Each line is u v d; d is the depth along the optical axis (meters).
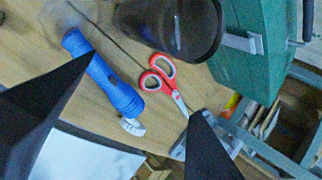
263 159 1.367
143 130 0.291
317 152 0.400
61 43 0.184
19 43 0.159
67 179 0.275
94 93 0.260
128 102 0.254
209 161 0.097
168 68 0.334
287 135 1.326
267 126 0.731
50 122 0.051
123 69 0.276
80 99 0.248
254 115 0.748
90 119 0.272
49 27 0.179
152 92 0.334
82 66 0.067
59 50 0.200
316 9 0.306
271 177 1.182
